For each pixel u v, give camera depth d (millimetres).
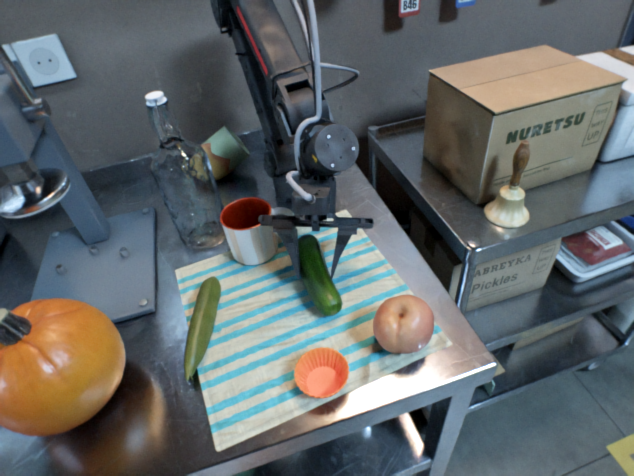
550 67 788
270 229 667
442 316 587
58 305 479
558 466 1182
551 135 749
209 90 898
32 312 466
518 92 719
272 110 711
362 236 725
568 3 1022
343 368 521
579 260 1118
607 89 725
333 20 882
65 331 455
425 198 802
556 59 815
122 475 464
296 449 502
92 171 894
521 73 777
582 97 716
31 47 738
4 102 489
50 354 436
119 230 785
